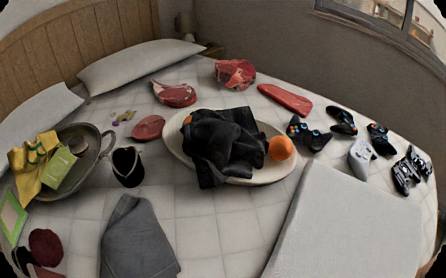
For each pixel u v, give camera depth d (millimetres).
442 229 515
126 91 731
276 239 328
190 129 461
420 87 630
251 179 400
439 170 672
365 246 267
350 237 290
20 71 502
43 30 524
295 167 465
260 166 429
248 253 308
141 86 762
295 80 1209
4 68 395
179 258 296
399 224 282
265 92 720
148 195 393
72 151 411
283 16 980
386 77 778
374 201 343
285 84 808
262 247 317
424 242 225
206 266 288
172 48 846
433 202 314
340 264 251
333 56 940
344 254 265
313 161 434
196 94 714
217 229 345
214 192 409
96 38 822
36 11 430
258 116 621
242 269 285
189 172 447
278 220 359
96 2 690
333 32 853
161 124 545
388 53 695
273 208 380
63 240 275
